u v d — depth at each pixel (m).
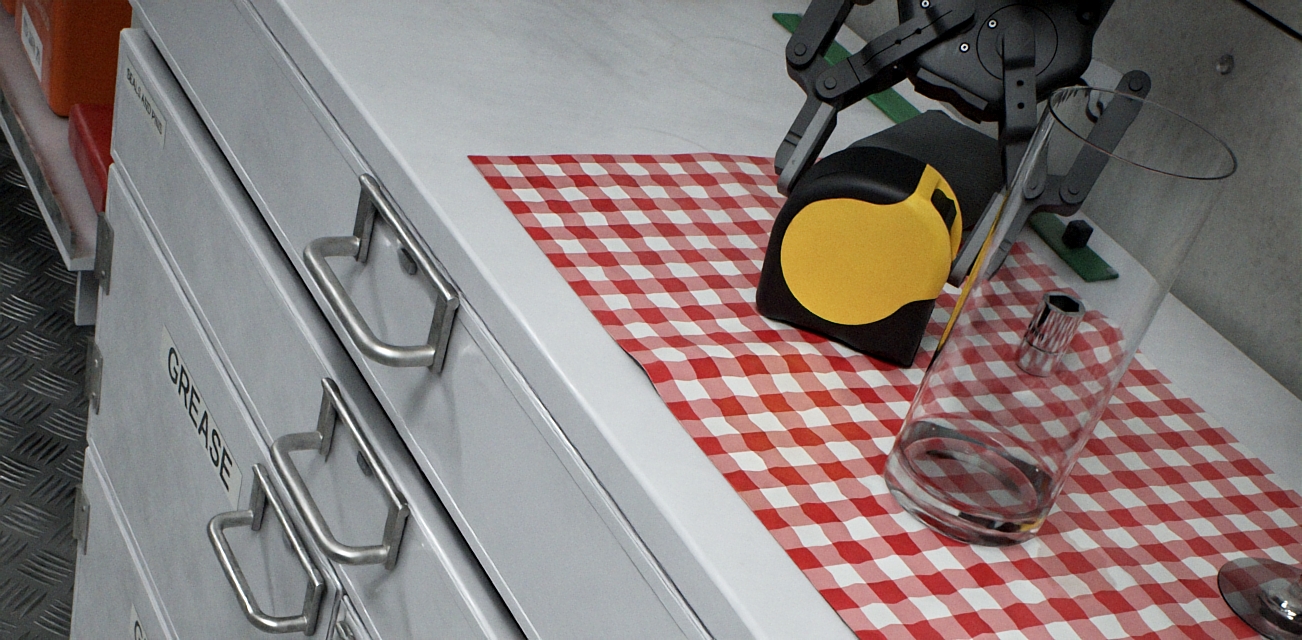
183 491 1.125
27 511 1.967
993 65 0.700
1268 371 0.812
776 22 1.005
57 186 1.915
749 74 0.934
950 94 0.712
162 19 1.047
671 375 0.668
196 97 1.006
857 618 0.580
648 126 0.852
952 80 0.704
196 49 0.998
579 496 0.663
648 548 0.626
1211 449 0.727
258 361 0.967
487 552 0.739
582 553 0.666
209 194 1.008
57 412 2.120
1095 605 0.617
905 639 0.577
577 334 0.684
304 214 0.879
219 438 1.044
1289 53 0.783
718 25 0.981
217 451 1.050
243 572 1.035
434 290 0.755
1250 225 0.812
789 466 0.643
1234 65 0.809
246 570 1.030
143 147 1.113
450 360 0.749
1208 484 0.704
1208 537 0.671
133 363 1.195
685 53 0.937
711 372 0.676
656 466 0.625
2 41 2.153
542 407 0.682
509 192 0.762
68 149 1.983
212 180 1.001
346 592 0.903
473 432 0.737
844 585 0.593
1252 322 0.817
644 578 0.627
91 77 2.005
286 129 0.888
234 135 0.958
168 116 1.057
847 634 0.574
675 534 0.601
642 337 0.690
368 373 0.829
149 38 1.123
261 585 1.009
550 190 0.772
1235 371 0.791
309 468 0.916
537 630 0.707
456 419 0.750
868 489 0.642
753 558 0.595
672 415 0.654
